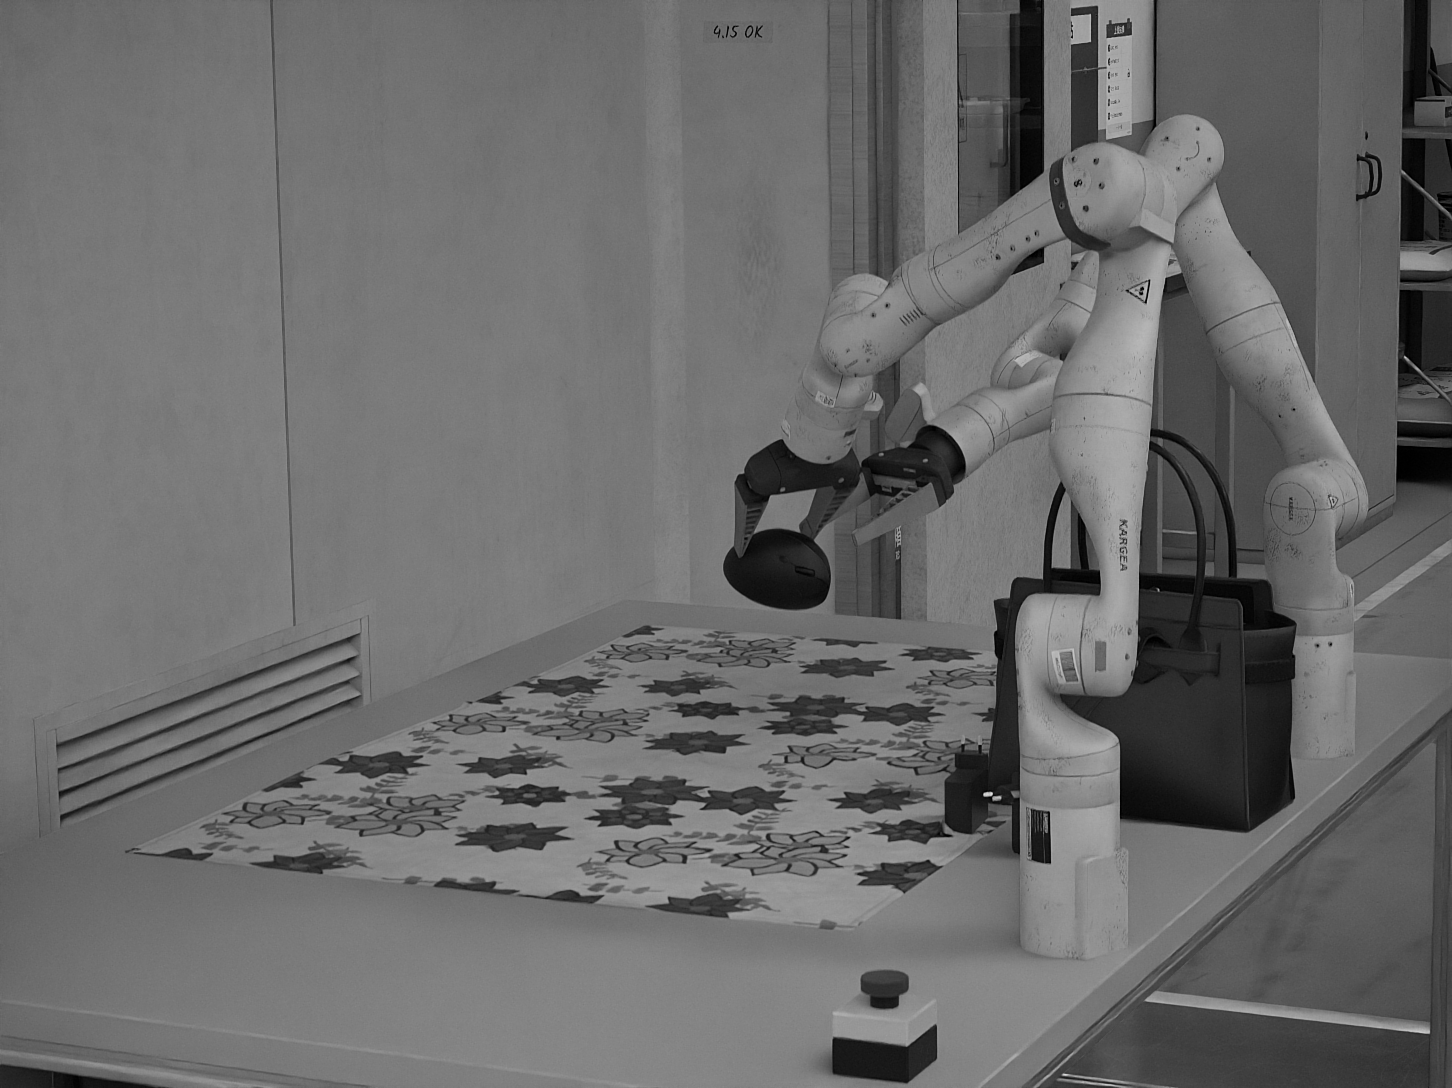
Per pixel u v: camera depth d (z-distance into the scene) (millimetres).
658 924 3431
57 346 4467
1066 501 6934
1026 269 6577
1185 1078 5517
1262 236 9607
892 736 4188
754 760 4081
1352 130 9809
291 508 4997
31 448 4430
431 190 5304
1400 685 4420
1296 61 9489
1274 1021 5790
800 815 3831
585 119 5746
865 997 3012
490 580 5545
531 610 5677
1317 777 3964
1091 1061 5605
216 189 4775
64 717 4525
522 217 5570
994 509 6437
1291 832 3788
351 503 5147
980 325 6294
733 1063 3015
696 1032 3100
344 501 5128
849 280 3531
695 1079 2976
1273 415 4070
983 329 6314
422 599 5353
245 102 4827
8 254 4362
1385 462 10360
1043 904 3299
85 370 4525
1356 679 4458
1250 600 3812
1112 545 3261
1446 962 4604
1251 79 9548
